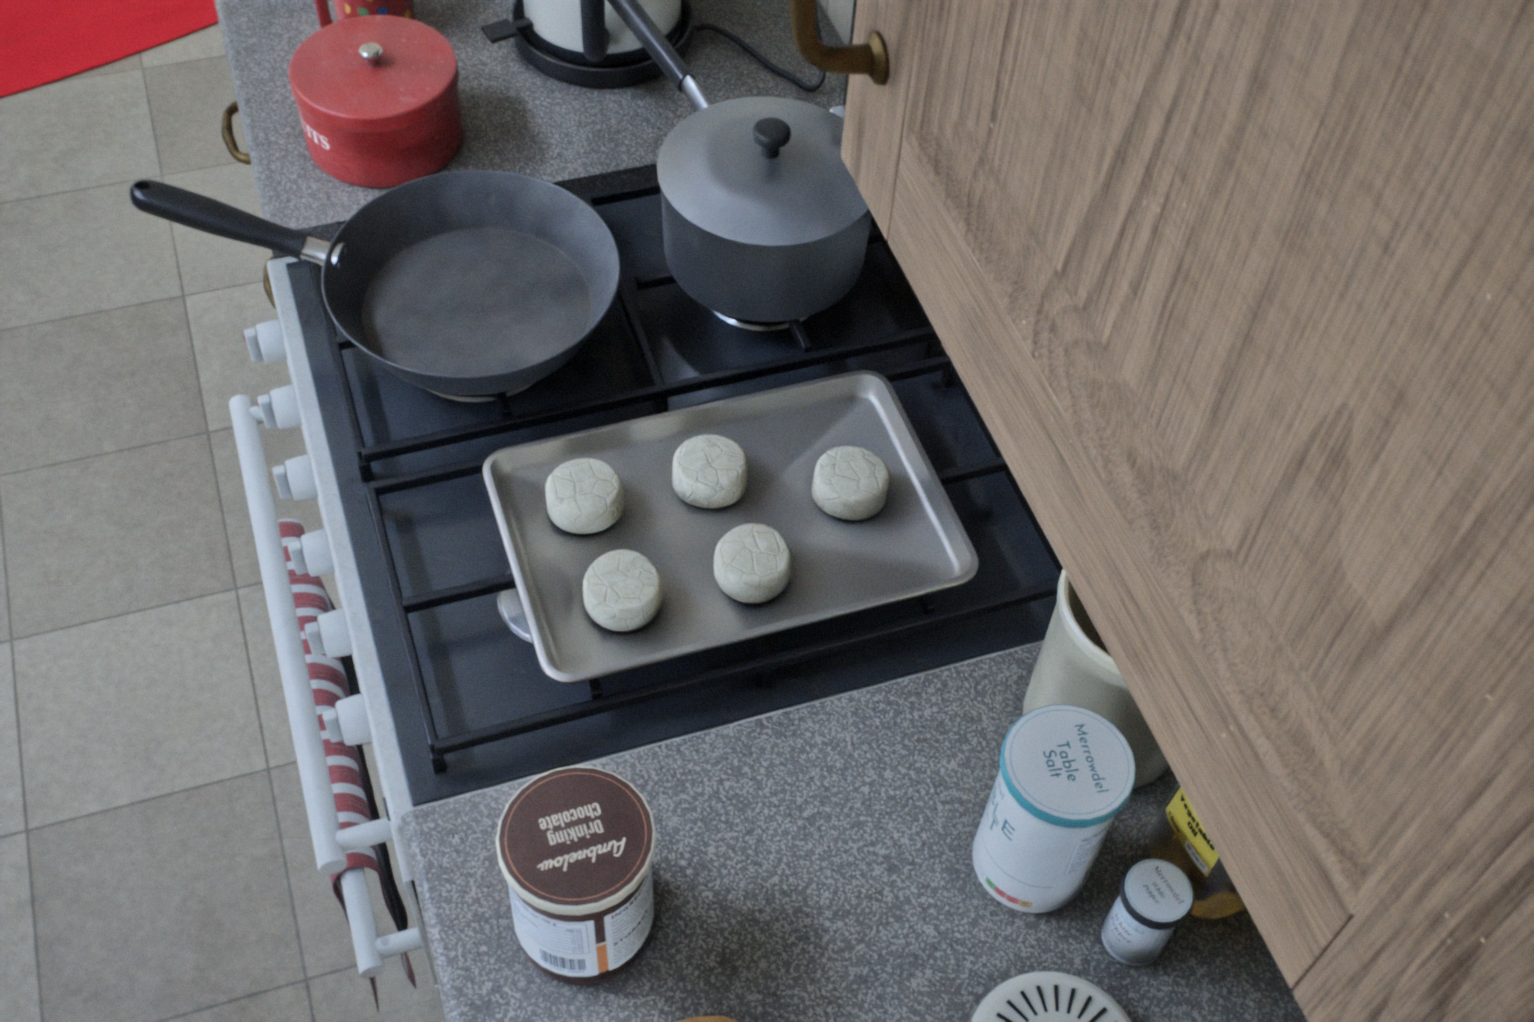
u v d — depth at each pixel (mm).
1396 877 462
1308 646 480
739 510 1275
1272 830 525
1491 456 384
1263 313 462
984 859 1097
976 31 601
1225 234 471
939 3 636
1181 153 484
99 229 2744
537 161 1534
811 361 1389
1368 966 488
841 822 1141
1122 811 1156
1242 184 457
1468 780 419
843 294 1413
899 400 1407
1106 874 1127
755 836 1131
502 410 1327
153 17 3072
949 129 658
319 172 1511
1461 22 360
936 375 1427
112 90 2957
